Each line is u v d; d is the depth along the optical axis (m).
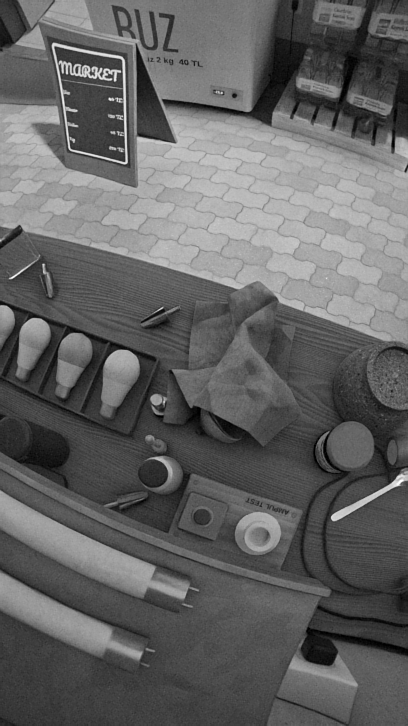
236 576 0.227
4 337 0.662
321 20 1.534
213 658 0.209
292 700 0.313
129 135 1.577
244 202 1.820
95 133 1.636
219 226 1.779
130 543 0.234
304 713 0.303
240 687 0.202
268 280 1.695
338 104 1.946
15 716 0.198
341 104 2.091
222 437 0.581
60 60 1.325
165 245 1.754
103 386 0.625
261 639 0.213
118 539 0.235
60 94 1.485
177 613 0.203
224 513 0.554
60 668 0.205
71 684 0.202
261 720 0.195
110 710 0.198
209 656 0.209
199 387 0.606
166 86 1.919
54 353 0.662
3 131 2.100
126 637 0.198
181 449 0.635
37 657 0.207
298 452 0.630
